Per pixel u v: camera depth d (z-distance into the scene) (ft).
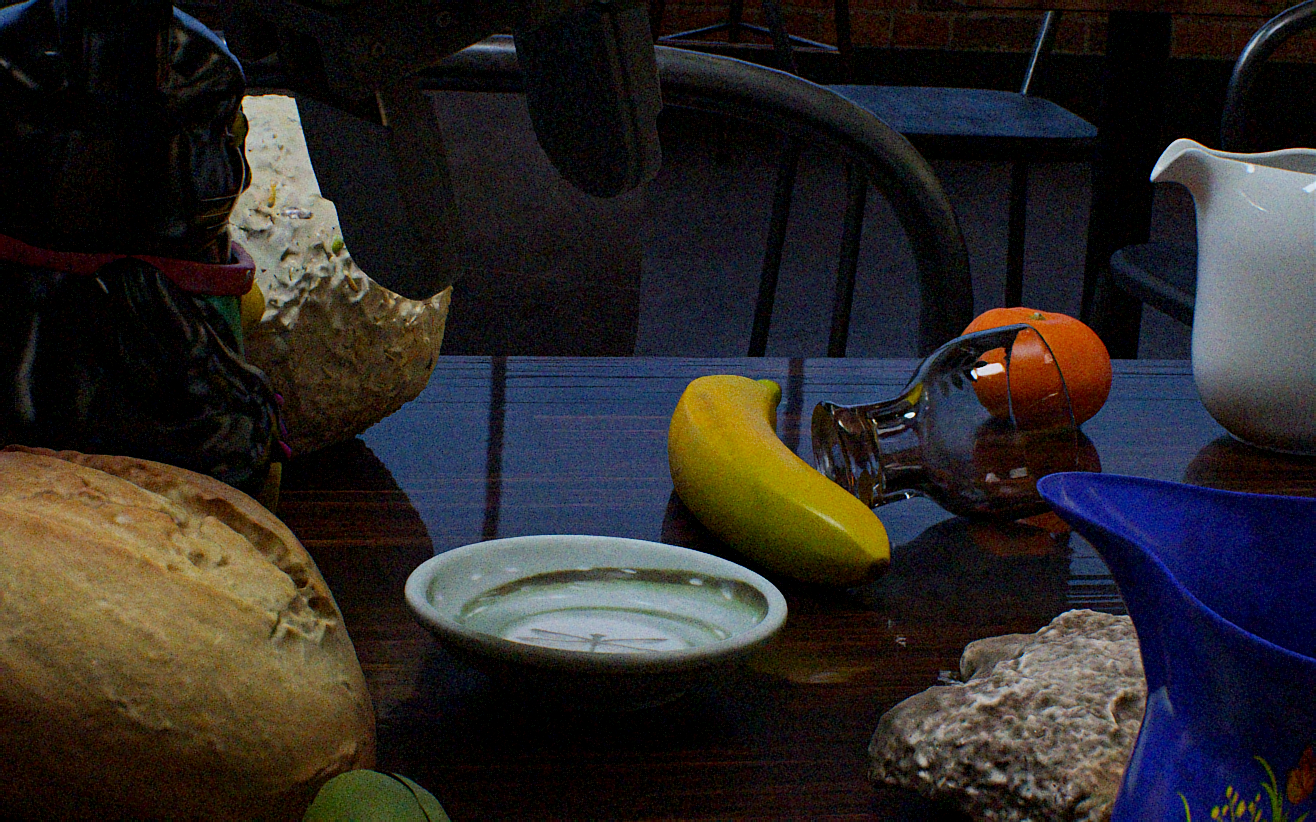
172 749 2.170
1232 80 10.488
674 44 19.616
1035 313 3.582
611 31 2.454
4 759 2.205
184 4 8.870
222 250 2.787
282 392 3.157
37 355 2.698
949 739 2.426
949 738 2.426
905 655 2.831
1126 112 12.829
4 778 2.222
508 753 2.545
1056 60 23.229
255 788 2.193
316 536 3.047
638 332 16.438
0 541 2.206
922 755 2.433
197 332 2.708
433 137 2.375
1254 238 3.475
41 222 2.673
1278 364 3.483
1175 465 3.482
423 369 3.262
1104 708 2.428
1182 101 23.537
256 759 2.191
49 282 2.703
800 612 2.926
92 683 2.165
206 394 2.717
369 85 2.295
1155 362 3.924
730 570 2.790
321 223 3.133
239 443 2.745
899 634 2.885
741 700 2.696
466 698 2.657
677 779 2.516
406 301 3.198
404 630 2.808
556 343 4.702
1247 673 1.683
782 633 2.867
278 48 2.400
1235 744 1.705
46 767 2.189
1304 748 1.670
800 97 4.677
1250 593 1.895
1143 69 12.781
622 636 2.746
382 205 2.407
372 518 3.113
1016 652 2.581
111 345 2.686
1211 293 3.535
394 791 2.104
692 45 19.624
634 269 4.698
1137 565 1.788
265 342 3.131
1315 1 10.455
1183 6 11.522
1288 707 1.668
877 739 2.471
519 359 3.736
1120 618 2.614
